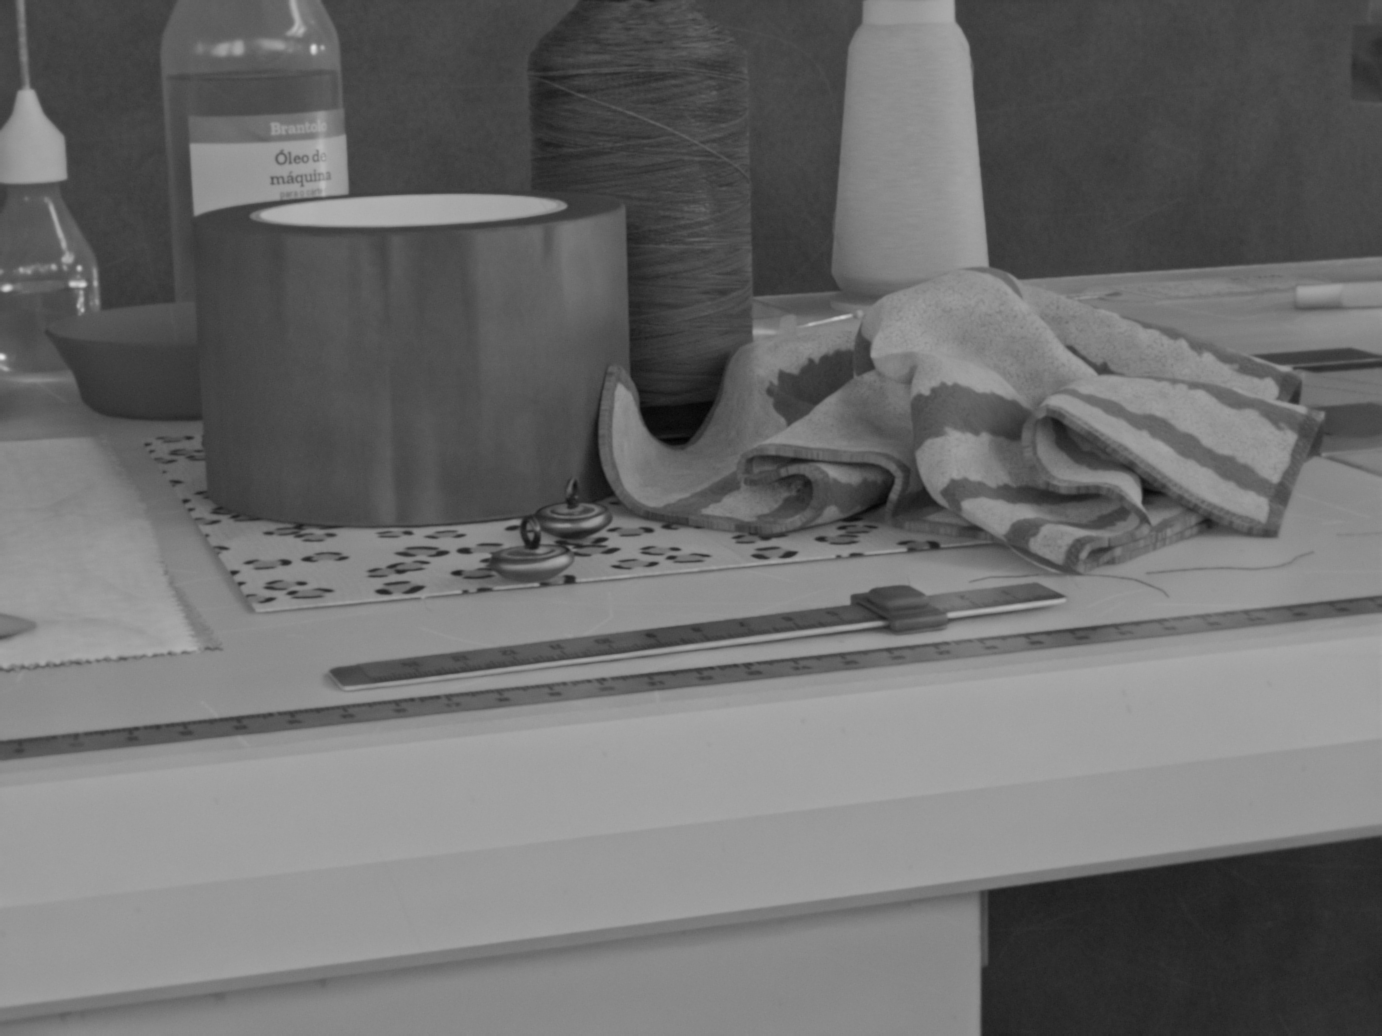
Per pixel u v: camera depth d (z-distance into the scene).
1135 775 0.526
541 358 0.668
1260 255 1.306
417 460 0.661
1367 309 1.012
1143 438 0.648
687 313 0.762
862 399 0.693
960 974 0.547
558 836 0.493
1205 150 1.286
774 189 1.225
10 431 0.821
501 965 0.516
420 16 1.162
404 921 0.486
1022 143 1.257
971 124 1.028
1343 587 0.590
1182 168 1.284
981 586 0.598
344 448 0.662
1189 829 0.532
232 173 0.921
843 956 0.538
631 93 0.747
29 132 0.906
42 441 0.796
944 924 0.543
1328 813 0.541
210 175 0.923
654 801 0.500
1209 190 1.291
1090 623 0.564
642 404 0.766
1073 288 1.089
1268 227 1.304
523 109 1.183
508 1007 0.518
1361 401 0.818
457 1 1.166
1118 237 1.281
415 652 0.554
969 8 1.237
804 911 0.514
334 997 0.507
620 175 0.752
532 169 0.776
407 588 0.603
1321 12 1.291
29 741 0.497
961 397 0.649
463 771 0.495
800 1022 0.538
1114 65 1.264
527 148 1.187
